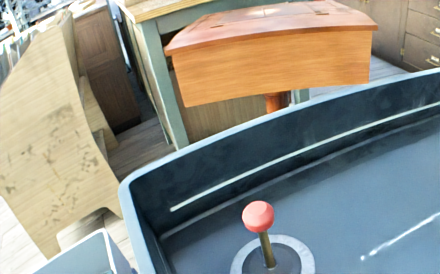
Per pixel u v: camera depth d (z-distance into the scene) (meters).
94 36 1.383
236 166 0.355
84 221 1.462
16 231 1.423
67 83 0.889
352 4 2.435
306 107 0.356
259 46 0.626
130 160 1.759
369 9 2.327
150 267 0.223
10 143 0.851
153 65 1.021
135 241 0.237
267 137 0.353
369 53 0.692
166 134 1.770
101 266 0.349
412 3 1.982
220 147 0.325
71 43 1.103
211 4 0.990
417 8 1.978
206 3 0.976
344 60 0.696
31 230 1.131
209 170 0.336
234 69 0.654
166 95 1.143
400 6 2.076
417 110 0.470
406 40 2.239
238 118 1.595
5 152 0.853
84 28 1.303
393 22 2.224
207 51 0.602
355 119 0.413
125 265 0.341
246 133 0.333
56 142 1.002
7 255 1.317
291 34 0.616
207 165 0.330
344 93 0.376
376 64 2.562
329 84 0.739
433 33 1.977
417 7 1.972
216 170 0.341
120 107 1.821
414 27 2.105
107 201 1.346
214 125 1.537
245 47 0.619
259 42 0.618
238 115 1.583
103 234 0.324
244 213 0.264
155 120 2.032
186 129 1.453
